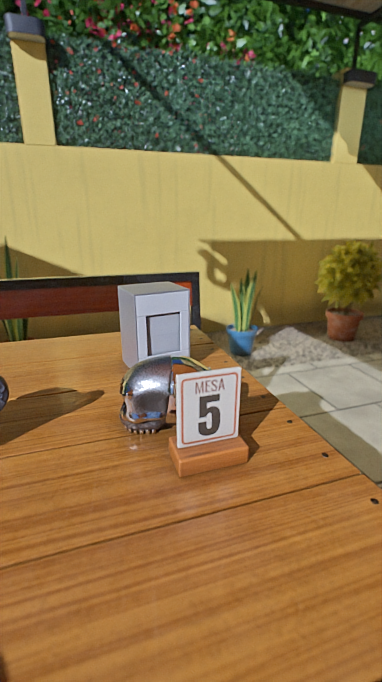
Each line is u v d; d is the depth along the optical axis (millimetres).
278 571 257
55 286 1132
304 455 386
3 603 236
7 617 227
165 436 420
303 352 2657
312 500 323
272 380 2188
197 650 210
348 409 1850
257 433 426
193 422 358
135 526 296
